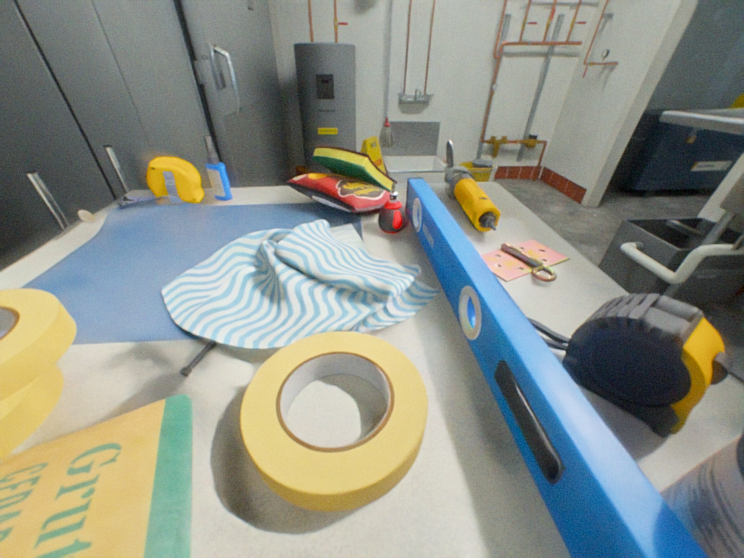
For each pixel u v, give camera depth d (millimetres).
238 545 178
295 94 3111
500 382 244
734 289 1799
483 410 245
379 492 191
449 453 219
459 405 249
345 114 2775
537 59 3068
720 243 1700
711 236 1495
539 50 3028
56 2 932
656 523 139
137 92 1062
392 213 456
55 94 1056
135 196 577
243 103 1735
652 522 139
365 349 261
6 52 991
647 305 223
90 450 180
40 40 978
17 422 223
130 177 1218
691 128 2875
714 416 243
